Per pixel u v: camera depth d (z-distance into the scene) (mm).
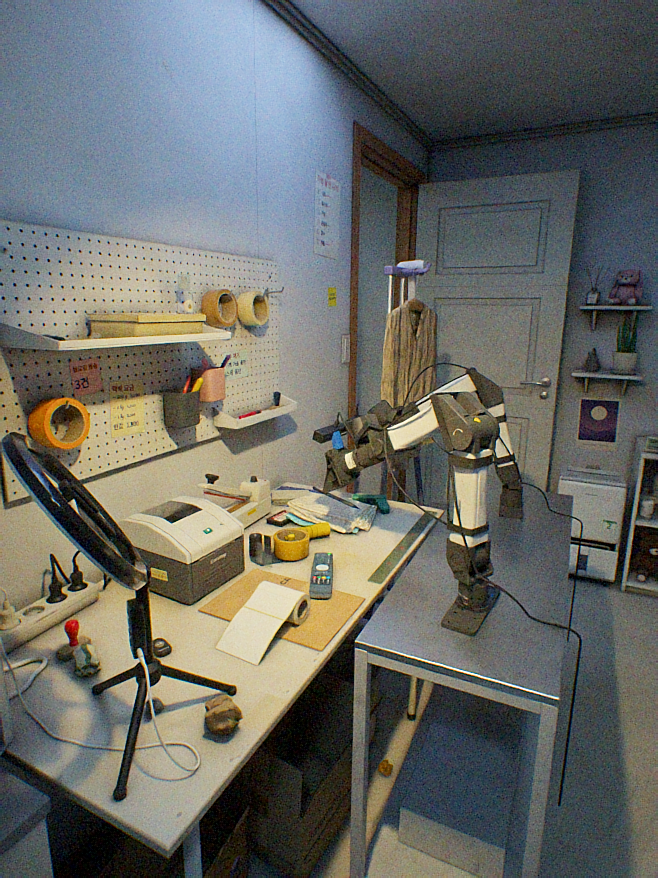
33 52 1000
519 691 892
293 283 1911
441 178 3059
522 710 1531
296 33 1755
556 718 874
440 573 1273
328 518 1555
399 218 3064
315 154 1947
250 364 1697
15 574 1085
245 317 1582
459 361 3026
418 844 1229
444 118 2646
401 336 1815
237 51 1507
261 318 1635
